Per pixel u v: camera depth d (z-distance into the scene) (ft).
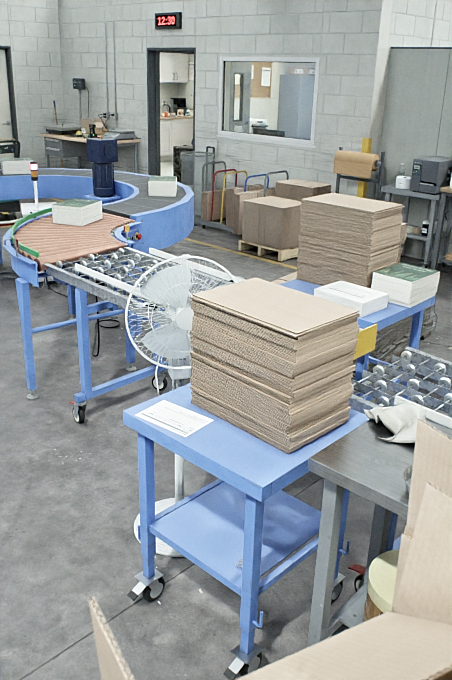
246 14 24.883
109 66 31.023
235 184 26.984
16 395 13.000
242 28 25.185
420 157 22.481
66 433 11.711
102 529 9.306
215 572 6.874
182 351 7.801
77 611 7.883
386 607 6.373
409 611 2.124
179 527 7.510
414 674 1.650
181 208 16.543
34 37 32.086
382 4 21.166
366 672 1.740
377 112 22.699
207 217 26.585
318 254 11.316
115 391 13.279
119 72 30.650
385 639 1.948
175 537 7.348
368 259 10.654
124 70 30.381
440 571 1.999
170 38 27.885
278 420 6.309
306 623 7.808
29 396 12.857
